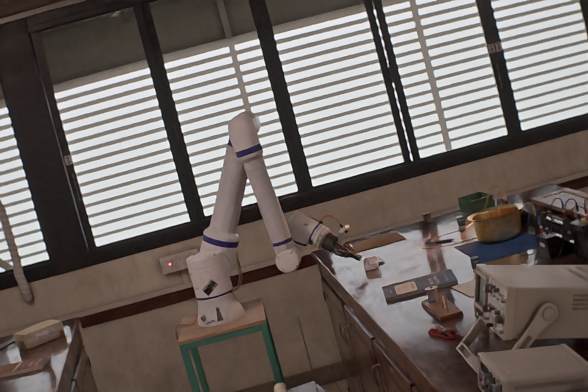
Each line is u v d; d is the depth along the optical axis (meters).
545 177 6.188
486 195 5.262
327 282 5.156
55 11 5.749
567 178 6.189
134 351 5.999
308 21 7.026
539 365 2.563
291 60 7.079
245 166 4.526
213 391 6.077
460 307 3.679
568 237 4.125
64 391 4.228
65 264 5.890
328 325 6.119
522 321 2.823
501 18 7.215
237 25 7.014
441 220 5.257
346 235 6.078
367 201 6.073
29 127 5.790
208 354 6.052
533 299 2.818
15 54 5.740
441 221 5.233
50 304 5.914
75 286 5.921
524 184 6.176
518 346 2.805
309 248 6.060
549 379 2.483
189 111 7.058
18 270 5.791
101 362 5.982
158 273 5.971
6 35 5.723
